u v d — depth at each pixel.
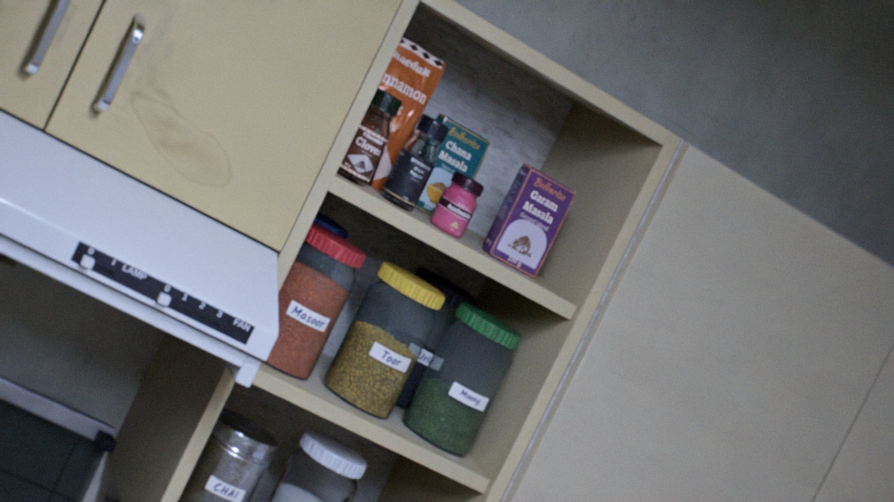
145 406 2.243
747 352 2.202
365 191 2.041
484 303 2.390
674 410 2.189
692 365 2.182
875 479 2.307
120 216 1.857
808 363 2.233
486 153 2.372
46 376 2.264
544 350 2.181
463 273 2.403
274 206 1.968
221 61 1.911
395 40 1.987
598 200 2.214
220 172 1.940
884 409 2.285
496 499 2.164
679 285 2.150
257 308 1.889
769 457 2.248
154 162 1.915
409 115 2.138
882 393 2.279
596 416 2.157
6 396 2.207
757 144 2.502
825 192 2.555
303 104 1.951
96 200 1.851
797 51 2.487
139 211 1.885
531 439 2.161
